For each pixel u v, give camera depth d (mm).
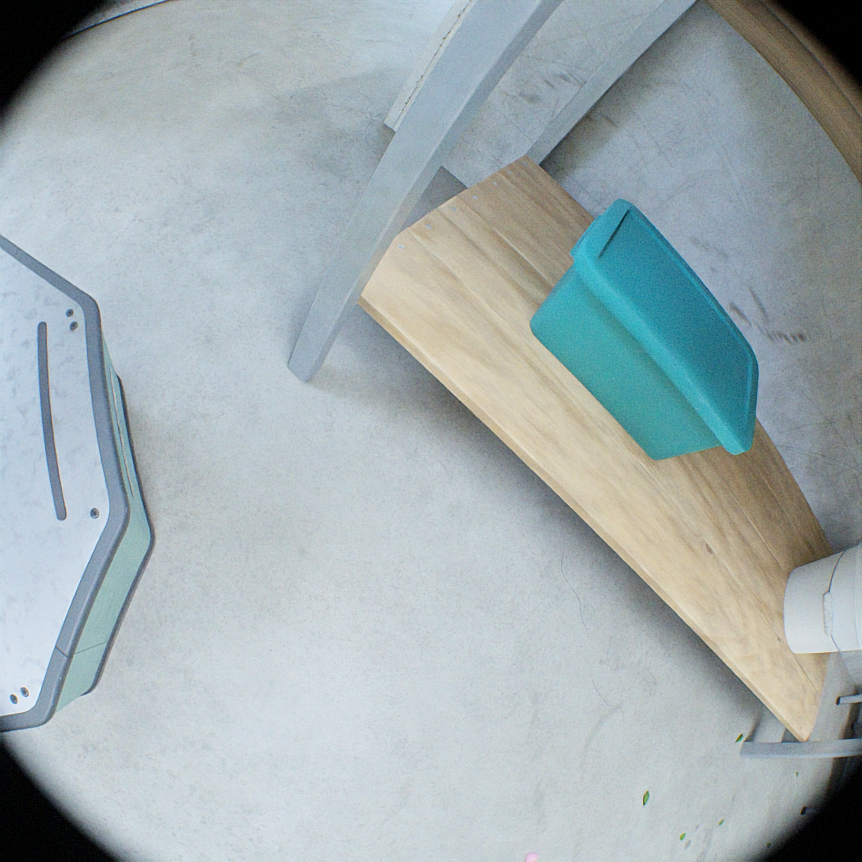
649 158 763
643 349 561
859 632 592
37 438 294
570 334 619
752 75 521
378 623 635
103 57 704
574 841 615
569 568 808
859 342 705
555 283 731
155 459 569
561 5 613
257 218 761
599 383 651
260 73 896
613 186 850
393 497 710
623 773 709
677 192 778
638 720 765
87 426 320
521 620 733
